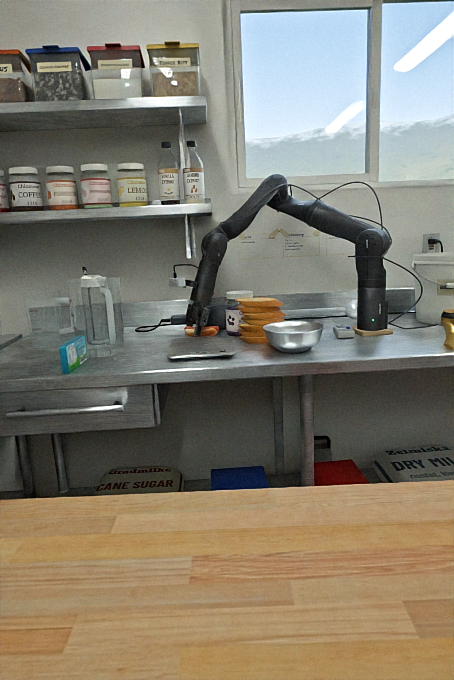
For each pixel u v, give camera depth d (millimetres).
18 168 1607
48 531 532
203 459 2092
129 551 491
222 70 1748
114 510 567
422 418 2099
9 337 1820
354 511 541
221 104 1773
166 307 1907
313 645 369
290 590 427
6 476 2065
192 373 1270
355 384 2048
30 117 1574
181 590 433
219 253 1606
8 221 1583
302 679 341
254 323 1501
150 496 594
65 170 1639
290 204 1701
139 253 1880
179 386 2011
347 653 360
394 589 422
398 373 2046
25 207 1630
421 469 1804
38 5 1673
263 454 2101
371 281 1519
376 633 377
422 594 415
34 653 374
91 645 379
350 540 491
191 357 1350
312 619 394
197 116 1667
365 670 346
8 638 389
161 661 361
